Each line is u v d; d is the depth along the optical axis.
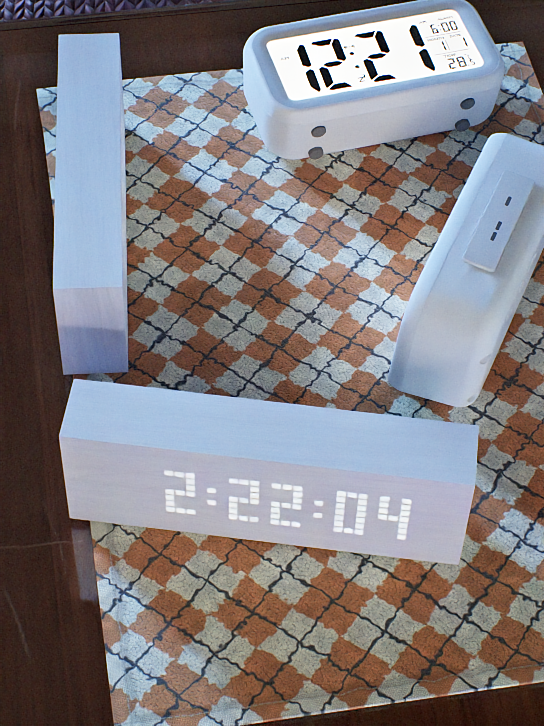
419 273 0.847
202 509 0.728
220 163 0.893
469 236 0.762
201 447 0.697
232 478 0.707
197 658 0.706
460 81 0.875
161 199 0.875
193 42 0.960
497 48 0.894
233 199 0.877
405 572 0.735
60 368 0.807
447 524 0.713
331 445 0.699
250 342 0.815
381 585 0.730
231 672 0.702
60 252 0.764
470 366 0.750
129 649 0.707
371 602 0.725
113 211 0.781
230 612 0.720
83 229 0.774
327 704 0.693
